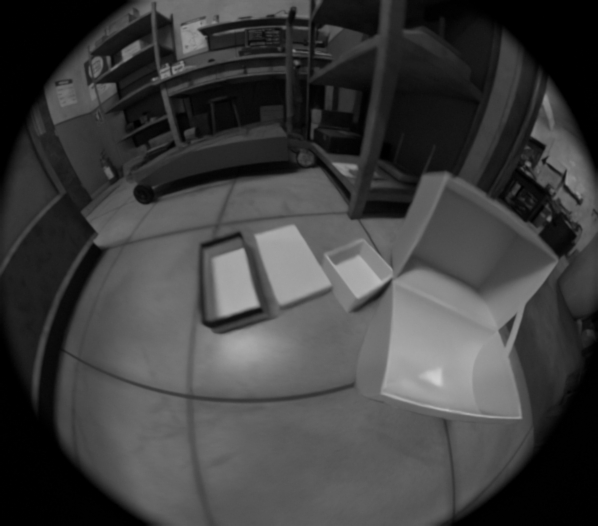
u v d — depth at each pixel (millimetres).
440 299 215
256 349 238
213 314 270
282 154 612
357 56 196
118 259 352
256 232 424
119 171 1191
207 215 484
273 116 1246
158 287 301
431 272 288
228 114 1295
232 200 542
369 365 165
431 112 344
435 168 435
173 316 261
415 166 534
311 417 169
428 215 179
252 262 358
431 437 112
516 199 987
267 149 583
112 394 119
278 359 229
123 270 325
